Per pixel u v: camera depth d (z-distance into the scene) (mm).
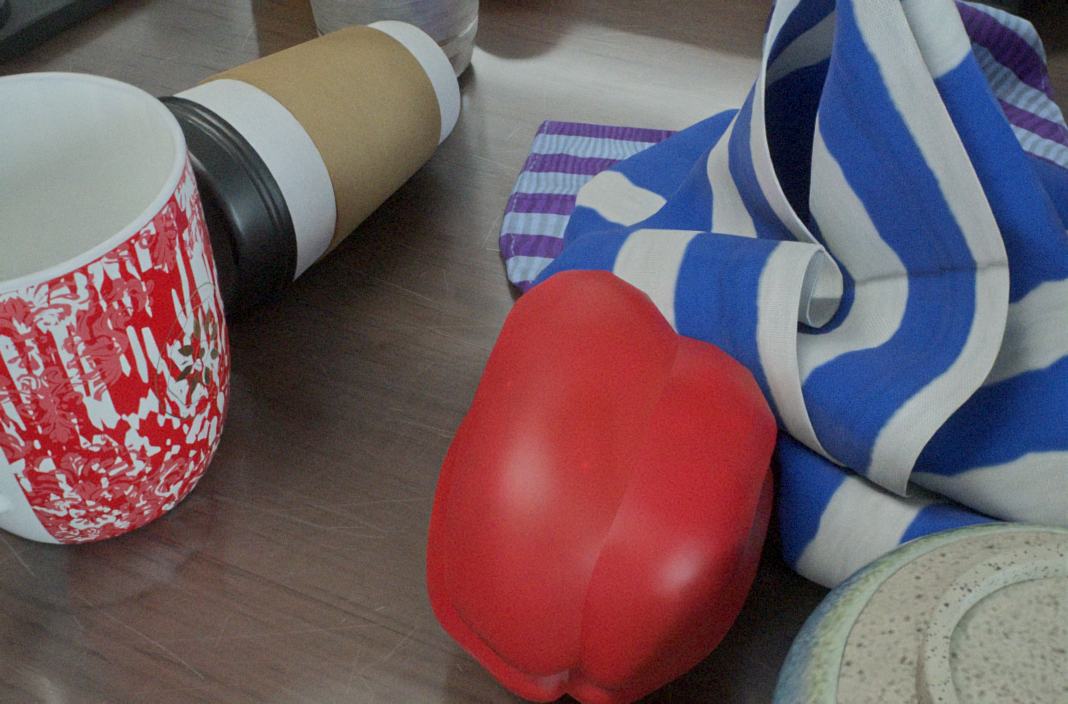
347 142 387
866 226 311
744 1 530
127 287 288
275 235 368
